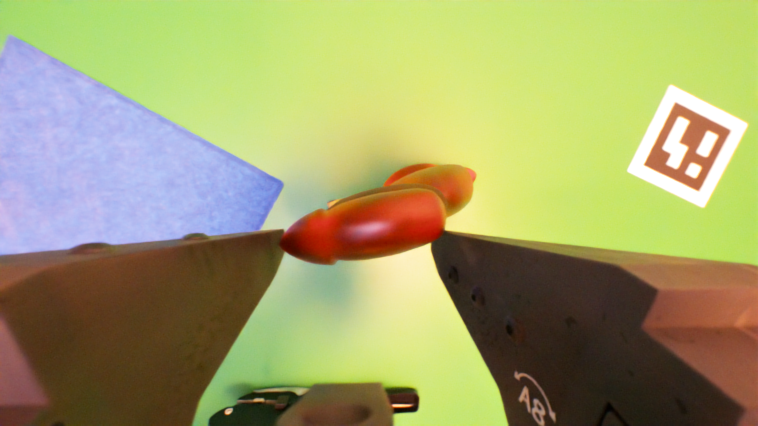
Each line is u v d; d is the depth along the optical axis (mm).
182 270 57
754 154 266
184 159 244
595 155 260
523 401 60
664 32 252
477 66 249
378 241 77
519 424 62
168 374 55
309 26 240
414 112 250
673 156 263
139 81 239
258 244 87
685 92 258
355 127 249
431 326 269
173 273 55
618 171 262
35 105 236
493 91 251
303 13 239
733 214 270
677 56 254
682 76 256
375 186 255
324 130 249
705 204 268
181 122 243
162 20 235
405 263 262
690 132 261
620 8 249
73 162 241
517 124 255
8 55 231
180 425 59
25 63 232
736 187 268
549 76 252
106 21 234
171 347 56
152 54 237
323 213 88
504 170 258
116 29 235
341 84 246
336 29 241
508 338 64
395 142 252
